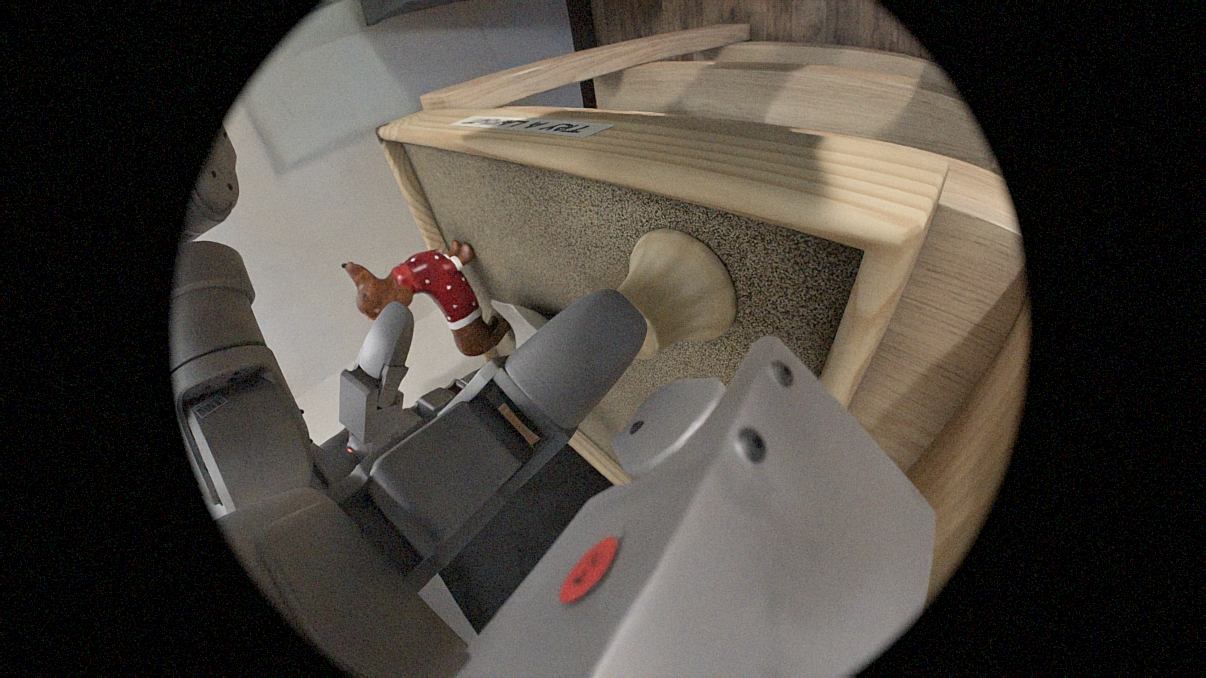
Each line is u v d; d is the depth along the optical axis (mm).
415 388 911
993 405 142
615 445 53
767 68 483
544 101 1112
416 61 825
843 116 434
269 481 136
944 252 172
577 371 82
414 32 790
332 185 817
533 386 82
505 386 85
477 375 86
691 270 209
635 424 50
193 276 127
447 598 550
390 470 65
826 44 691
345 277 923
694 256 209
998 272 154
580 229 290
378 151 857
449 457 73
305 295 869
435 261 480
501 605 466
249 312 156
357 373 198
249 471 128
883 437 263
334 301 926
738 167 163
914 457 250
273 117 670
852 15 643
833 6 658
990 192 165
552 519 548
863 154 160
